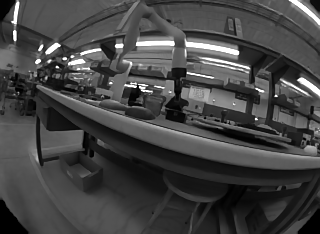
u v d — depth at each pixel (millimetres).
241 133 301
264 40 2373
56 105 362
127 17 1419
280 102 568
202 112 840
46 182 431
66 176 666
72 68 2173
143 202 737
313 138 223
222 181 164
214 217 576
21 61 2838
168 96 883
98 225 336
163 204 365
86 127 274
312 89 373
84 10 2466
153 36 735
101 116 208
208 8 2185
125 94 1058
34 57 3948
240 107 3669
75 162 915
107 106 261
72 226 213
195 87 883
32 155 572
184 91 4370
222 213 531
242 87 634
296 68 373
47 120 378
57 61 1715
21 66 3011
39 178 406
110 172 1064
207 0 1865
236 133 315
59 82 582
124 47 589
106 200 624
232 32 561
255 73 703
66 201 398
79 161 970
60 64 1927
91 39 5167
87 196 573
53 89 413
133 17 457
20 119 941
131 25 492
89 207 468
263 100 3354
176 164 194
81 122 283
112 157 1058
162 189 1000
